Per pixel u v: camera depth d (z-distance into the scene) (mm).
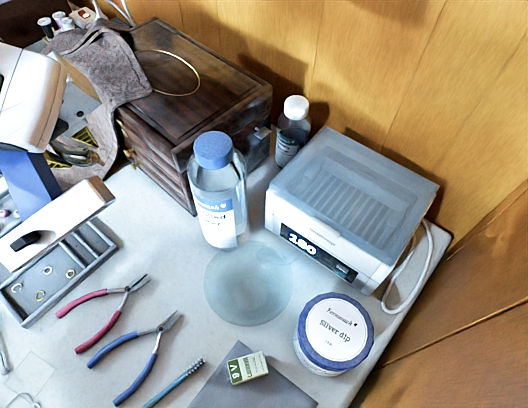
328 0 427
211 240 473
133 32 533
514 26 319
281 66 557
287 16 485
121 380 411
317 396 405
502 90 362
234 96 453
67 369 416
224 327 447
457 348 254
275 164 595
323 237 429
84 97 296
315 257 480
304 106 480
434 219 551
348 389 409
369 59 443
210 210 400
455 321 300
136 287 467
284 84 580
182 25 660
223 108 445
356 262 421
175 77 474
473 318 265
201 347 433
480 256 366
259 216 539
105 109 456
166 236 517
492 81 363
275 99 621
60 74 231
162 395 397
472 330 251
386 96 463
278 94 607
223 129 445
